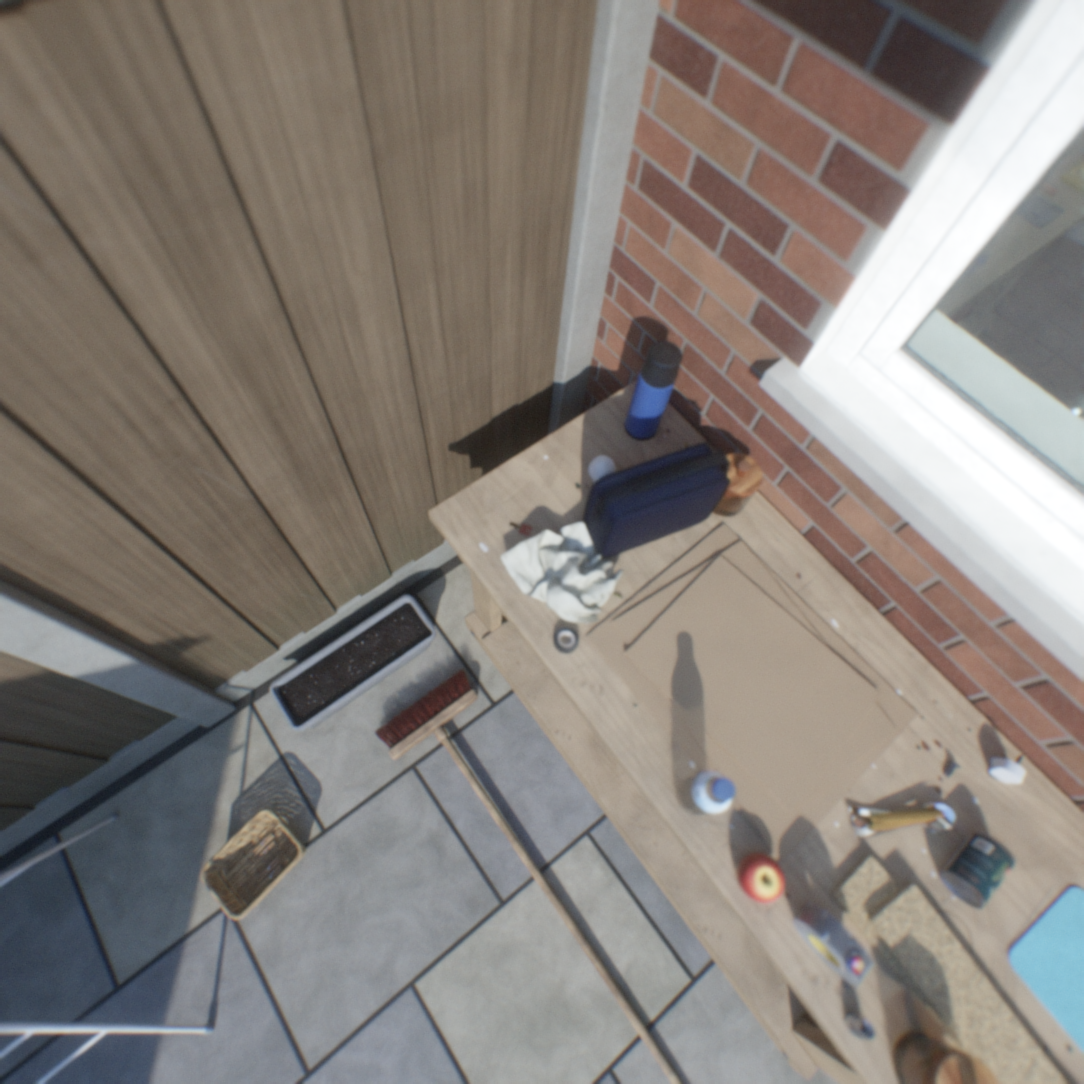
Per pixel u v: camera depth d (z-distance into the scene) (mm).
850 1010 1049
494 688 2105
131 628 1440
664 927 1827
